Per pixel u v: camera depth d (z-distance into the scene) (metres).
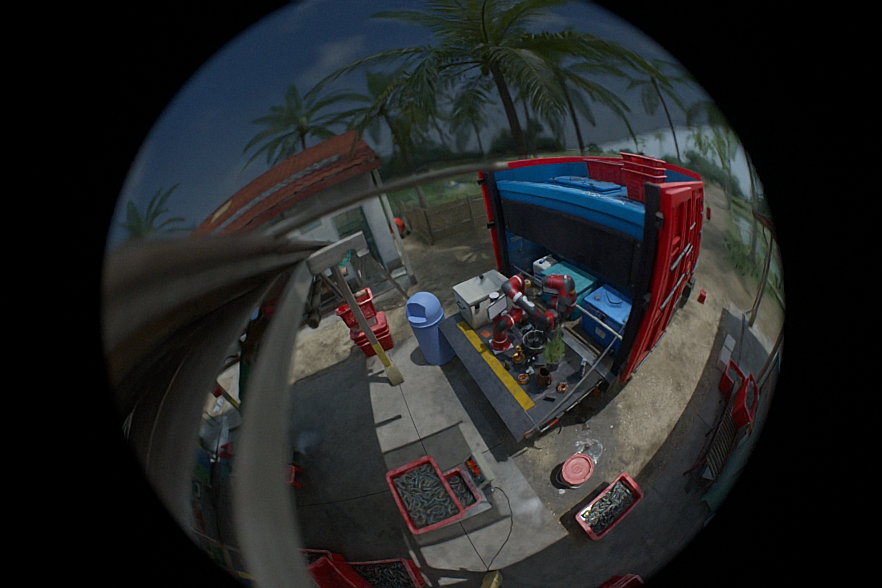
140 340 0.159
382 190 0.829
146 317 0.123
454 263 5.842
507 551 1.147
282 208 0.503
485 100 0.219
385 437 2.584
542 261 2.804
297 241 1.051
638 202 1.480
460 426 2.517
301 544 1.210
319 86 0.113
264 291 0.969
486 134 0.389
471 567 1.061
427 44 0.092
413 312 3.018
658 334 1.545
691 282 2.257
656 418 1.611
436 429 2.554
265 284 1.119
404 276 5.966
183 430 0.229
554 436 2.068
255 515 0.160
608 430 1.843
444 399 2.885
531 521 1.368
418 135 0.332
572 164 2.589
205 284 0.350
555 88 0.168
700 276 2.831
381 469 2.216
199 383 0.405
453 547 1.307
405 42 0.085
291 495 1.864
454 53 0.109
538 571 0.820
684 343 2.086
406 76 0.140
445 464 2.157
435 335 3.061
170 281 0.211
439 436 2.468
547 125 0.329
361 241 1.340
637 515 0.839
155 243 0.119
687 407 1.412
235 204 0.266
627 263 1.267
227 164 0.146
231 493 1.600
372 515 1.708
